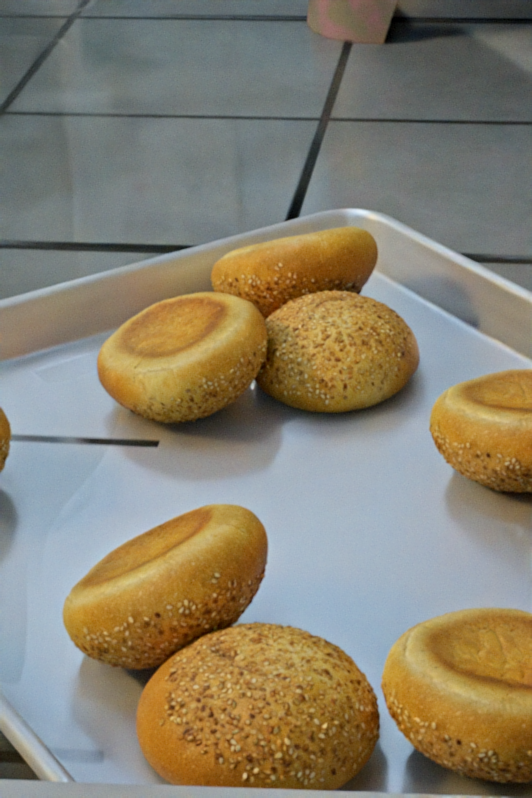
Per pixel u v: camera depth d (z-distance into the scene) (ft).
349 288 2.729
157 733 1.866
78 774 1.915
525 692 1.808
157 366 2.475
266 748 1.818
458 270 2.823
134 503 2.384
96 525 2.340
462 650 1.886
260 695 1.842
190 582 1.942
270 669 1.871
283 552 2.270
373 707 1.897
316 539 2.293
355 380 2.537
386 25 4.049
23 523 2.349
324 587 2.200
